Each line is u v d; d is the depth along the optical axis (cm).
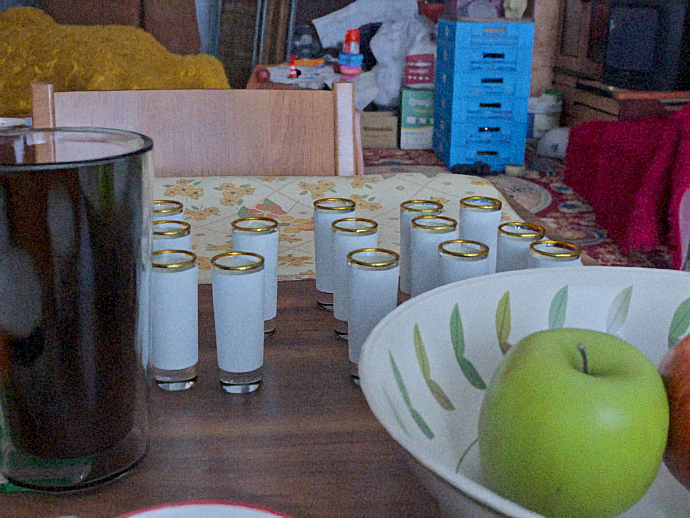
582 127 379.6
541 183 436.2
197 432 42.0
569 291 40.1
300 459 39.7
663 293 39.9
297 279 63.6
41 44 260.3
